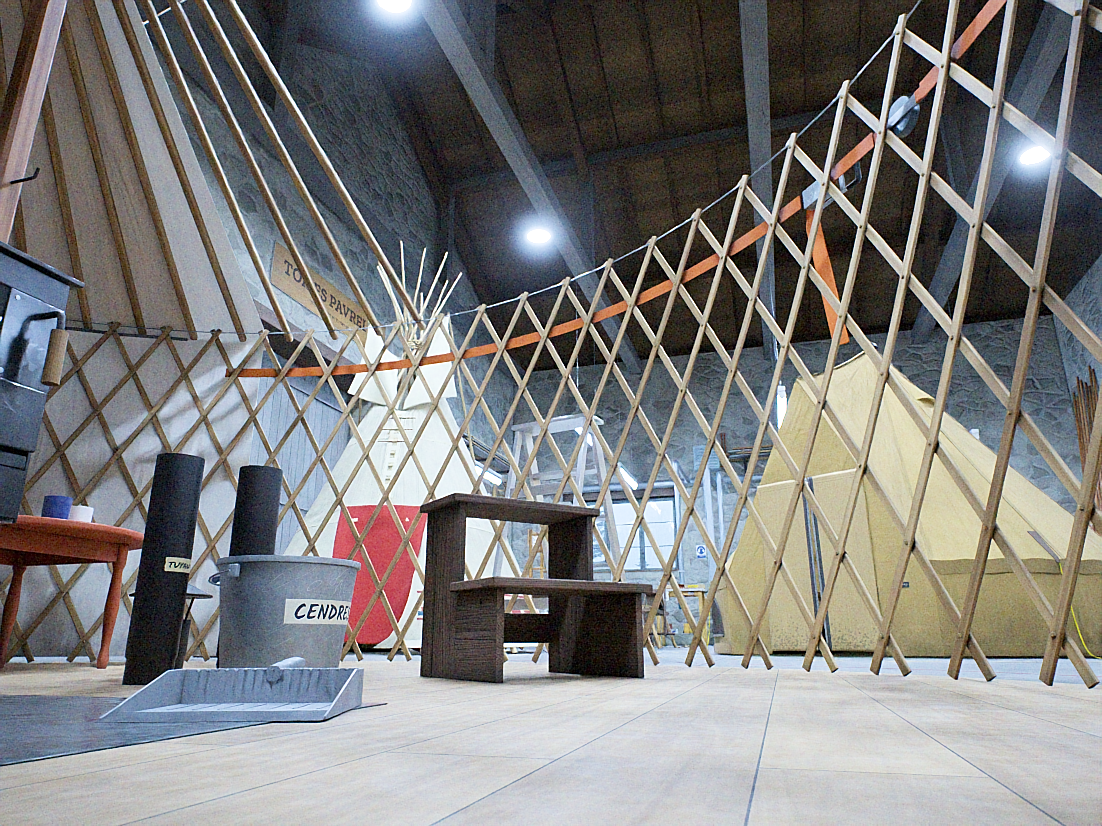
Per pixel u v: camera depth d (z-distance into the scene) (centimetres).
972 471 422.0
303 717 81.2
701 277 1402.5
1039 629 352.4
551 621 209.5
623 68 1168.8
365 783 45.6
